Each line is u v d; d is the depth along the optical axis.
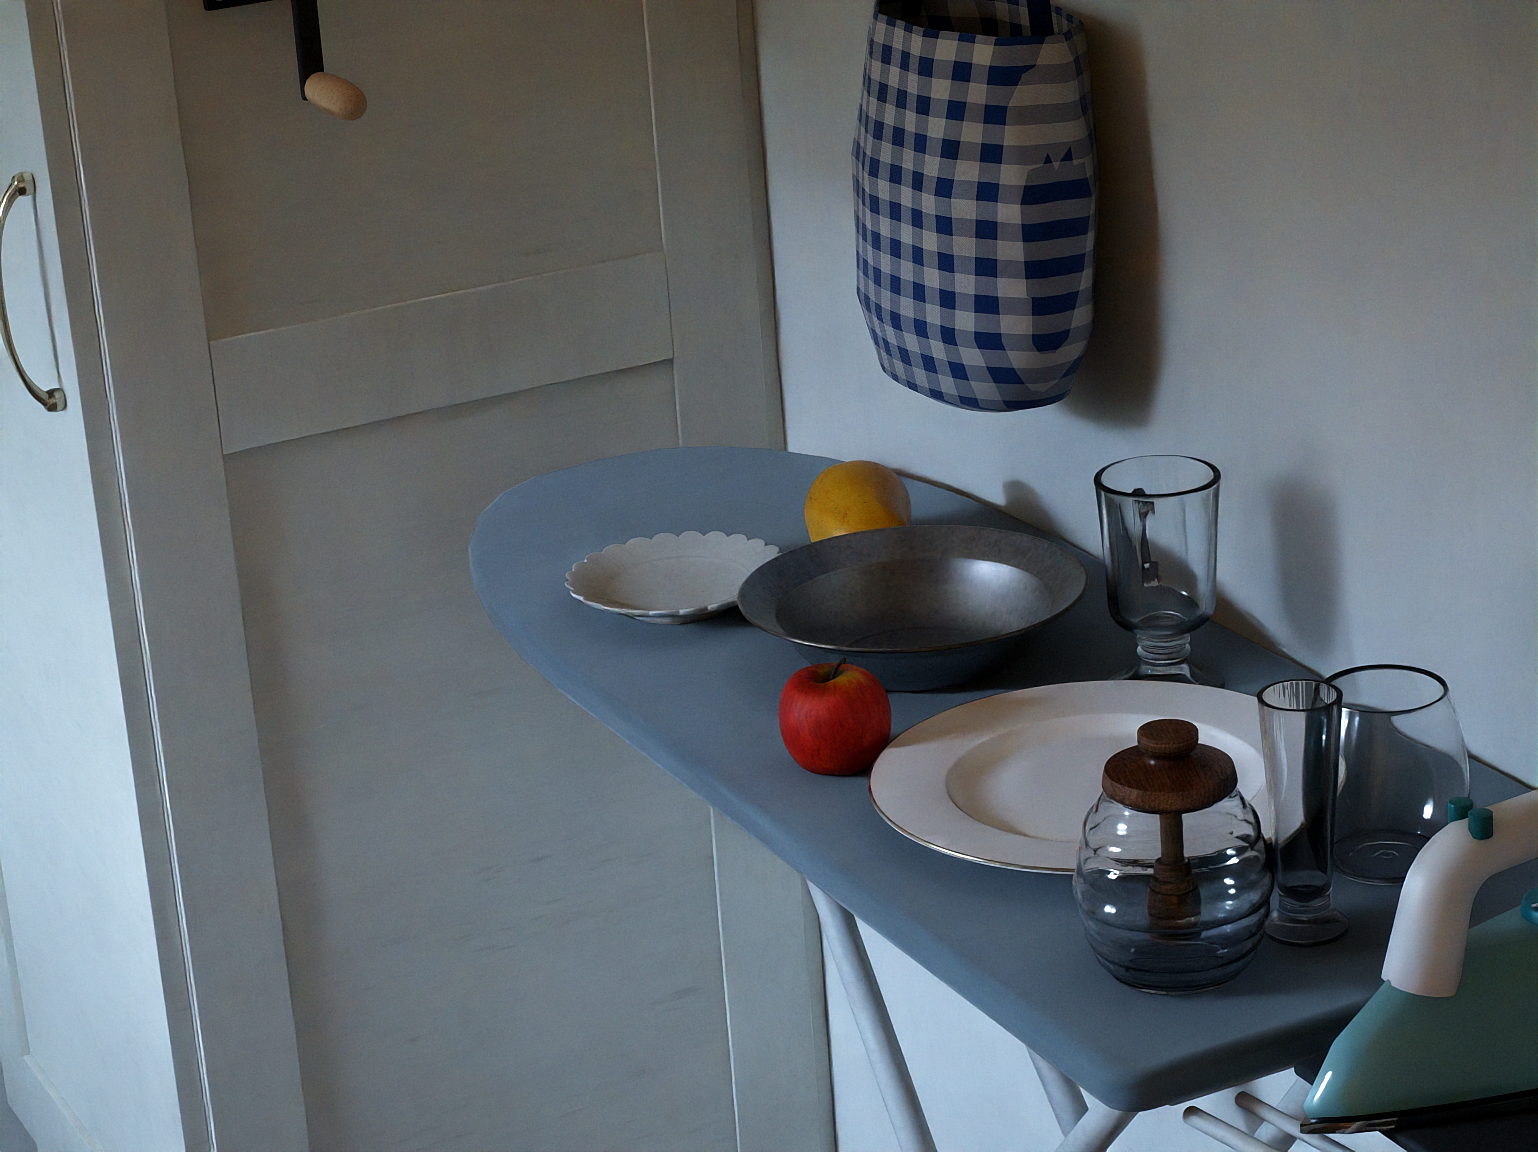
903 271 2.441
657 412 2.930
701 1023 3.107
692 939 3.080
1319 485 2.306
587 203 2.853
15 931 3.347
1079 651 2.405
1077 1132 2.144
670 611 2.455
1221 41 2.296
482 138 2.799
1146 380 2.464
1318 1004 1.933
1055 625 2.450
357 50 2.736
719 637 2.471
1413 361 2.187
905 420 2.790
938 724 2.258
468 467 2.870
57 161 2.660
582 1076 3.070
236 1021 2.906
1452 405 2.162
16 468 2.967
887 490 2.560
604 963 3.049
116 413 2.724
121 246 2.690
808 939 3.132
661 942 3.068
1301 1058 1.921
